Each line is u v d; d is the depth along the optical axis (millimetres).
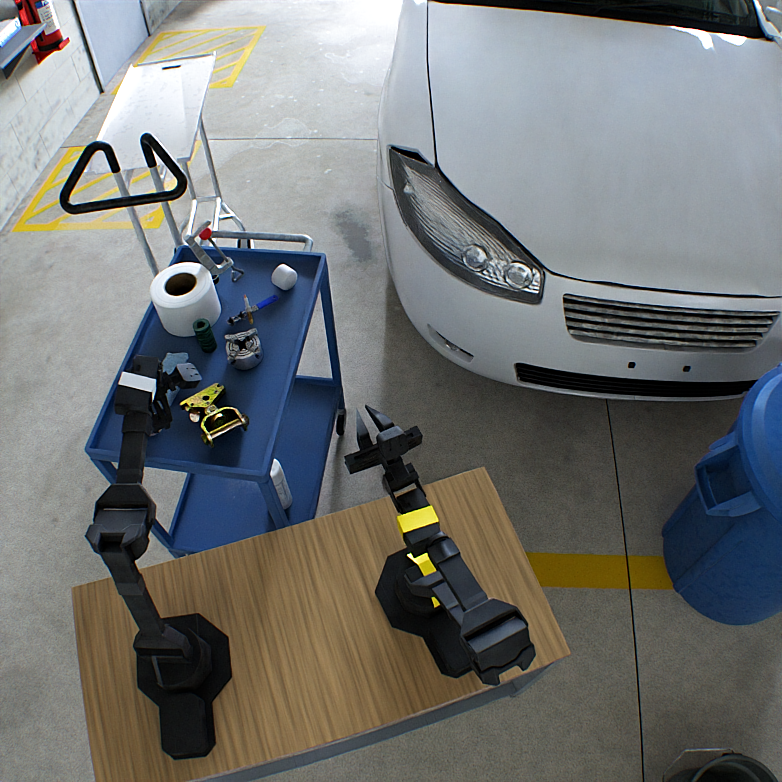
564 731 1628
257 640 1229
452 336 1934
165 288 1421
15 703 1660
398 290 2175
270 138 3381
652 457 2147
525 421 2248
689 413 2253
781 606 1561
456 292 1796
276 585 1299
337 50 4058
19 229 2997
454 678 1179
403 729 1530
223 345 1442
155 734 1111
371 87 3711
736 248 1610
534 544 1971
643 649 1756
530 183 1724
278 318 1488
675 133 1787
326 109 3556
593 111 1833
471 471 1453
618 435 2204
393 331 2509
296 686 1174
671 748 1577
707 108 1850
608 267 1612
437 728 1648
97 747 1090
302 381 2067
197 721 1083
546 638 1221
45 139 3297
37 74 3102
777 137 1817
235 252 1611
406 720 1544
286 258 1606
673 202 1670
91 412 2301
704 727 1604
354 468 1124
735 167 1729
